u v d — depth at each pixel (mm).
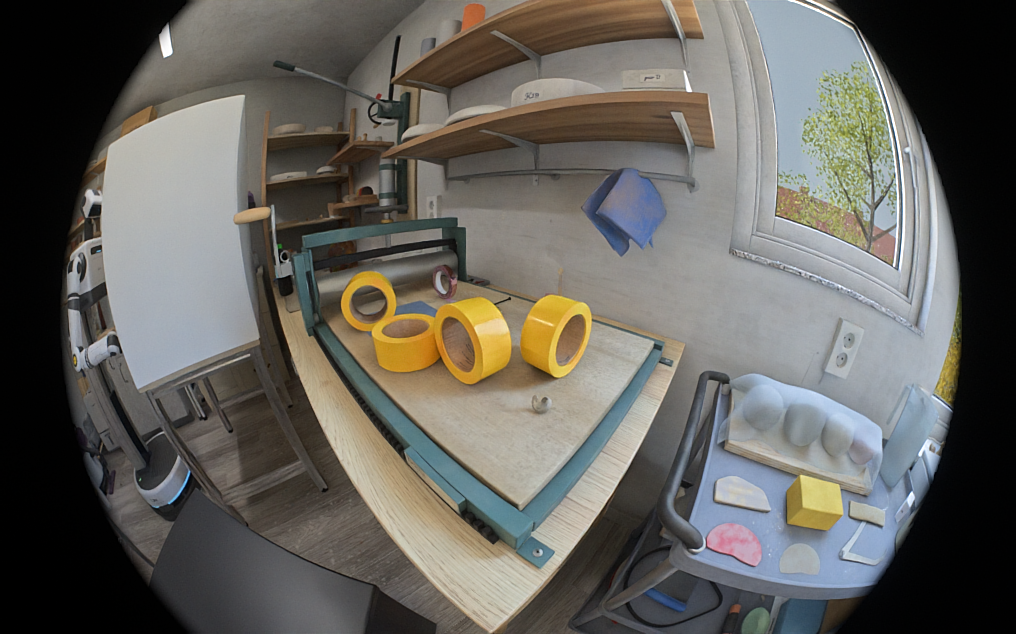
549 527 234
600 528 915
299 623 150
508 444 291
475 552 205
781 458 278
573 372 428
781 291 433
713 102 399
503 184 877
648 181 531
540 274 887
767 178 430
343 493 977
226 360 577
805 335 403
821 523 134
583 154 670
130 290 224
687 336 627
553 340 362
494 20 427
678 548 209
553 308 378
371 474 278
